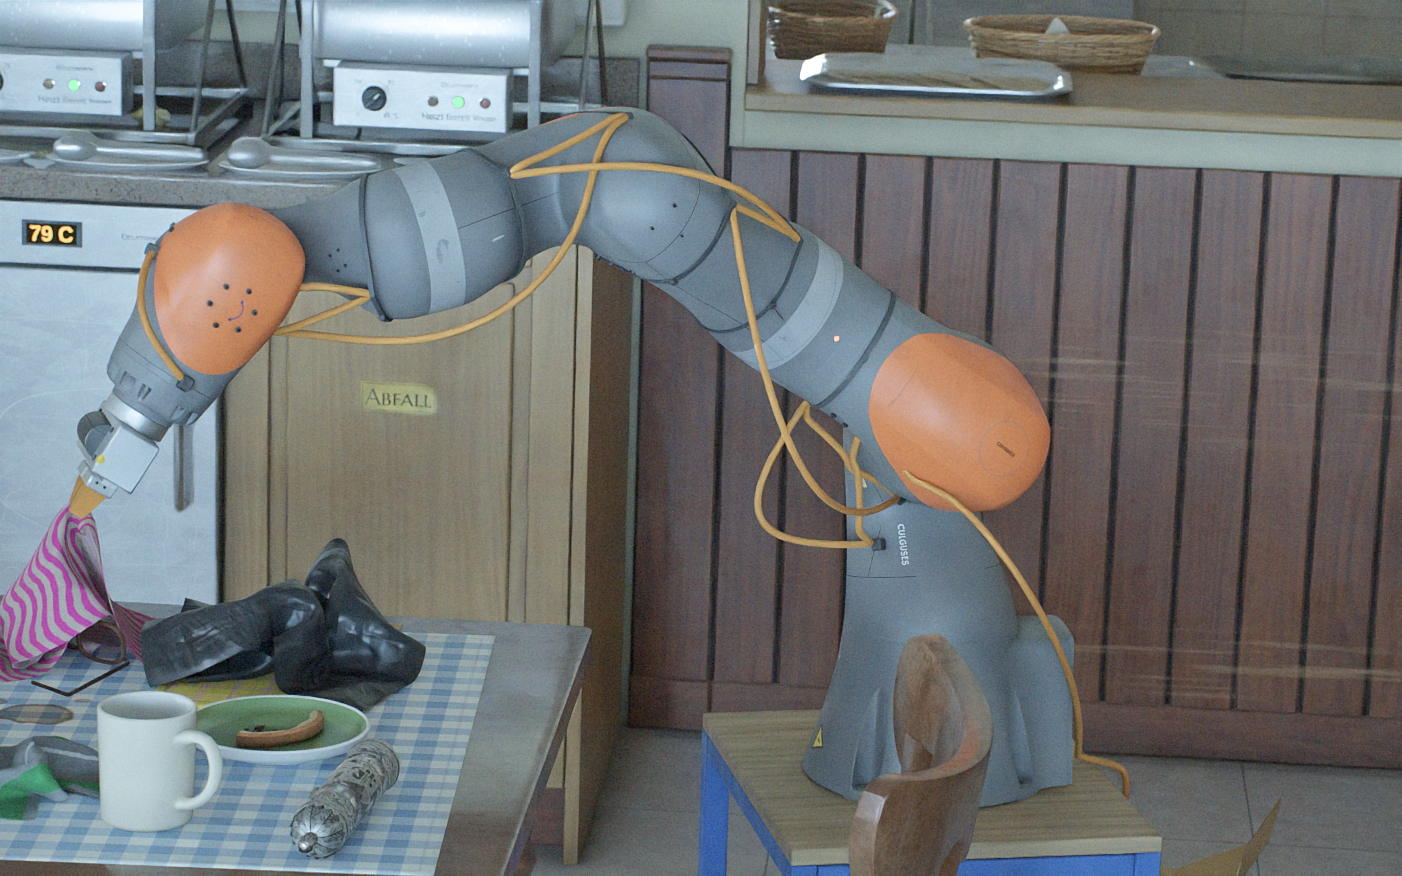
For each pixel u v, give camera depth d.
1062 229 5.844
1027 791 4.051
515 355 5.330
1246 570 5.932
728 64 5.808
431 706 3.643
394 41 5.403
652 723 6.056
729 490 5.967
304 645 3.642
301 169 5.314
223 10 5.877
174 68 5.878
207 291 3.662
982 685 4.018
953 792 3.327
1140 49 6.207
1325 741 5.978
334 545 3.790
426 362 5.335
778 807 4.001
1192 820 5.737
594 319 5.343
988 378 3.918
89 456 3.714
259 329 3.692
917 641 3.638
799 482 5.955
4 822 3.311
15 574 5.422
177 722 3.278
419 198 3.720
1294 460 5.888
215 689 3.662
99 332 5.334
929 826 3.304
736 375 5.925
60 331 5.338
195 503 5.378
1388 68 6.412
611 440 5.677
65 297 5.326
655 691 6.044
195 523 5.385
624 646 6.054
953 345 3.922
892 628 4.008
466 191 3.733
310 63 5.378
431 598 5.410
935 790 3.293
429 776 3.456
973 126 5.828
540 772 3.478
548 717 3.624
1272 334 5.847
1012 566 3.927
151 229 5.295
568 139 3.811
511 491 5.374
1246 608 5.945
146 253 3.698
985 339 5.885
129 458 3.691
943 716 3.574
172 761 3.284
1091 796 4.063
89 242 5.306
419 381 5.341
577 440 5.342
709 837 4.295
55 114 5.699
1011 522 5.943
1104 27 6.336
